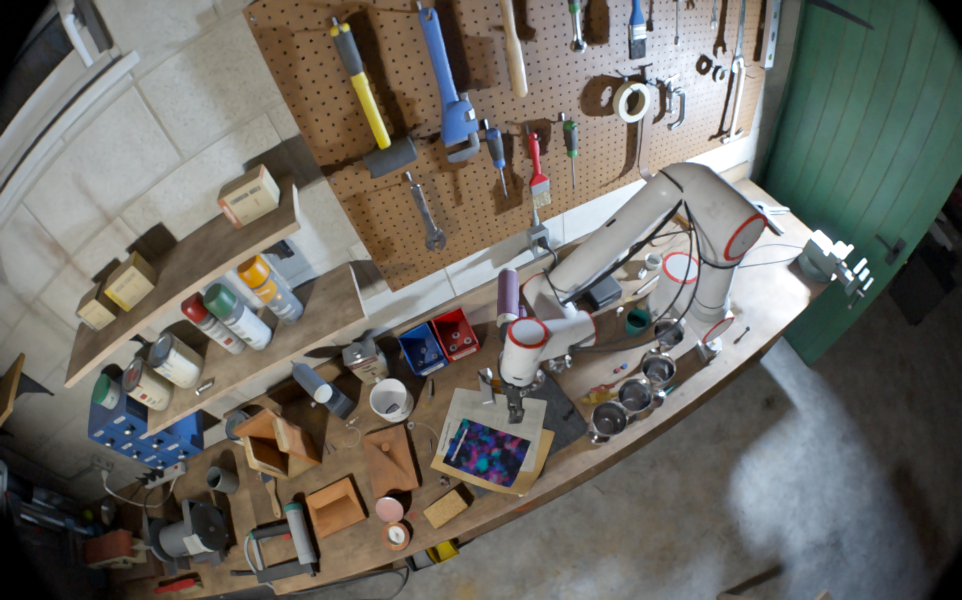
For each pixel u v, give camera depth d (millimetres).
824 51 907
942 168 628
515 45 646
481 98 756
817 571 1113
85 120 373
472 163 905
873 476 1273
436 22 554
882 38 619
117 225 549
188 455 940
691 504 1533
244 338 777
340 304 865
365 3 509
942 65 432
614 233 743
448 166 852
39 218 402
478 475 979
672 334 1008
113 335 537
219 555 833
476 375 1167
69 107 330
